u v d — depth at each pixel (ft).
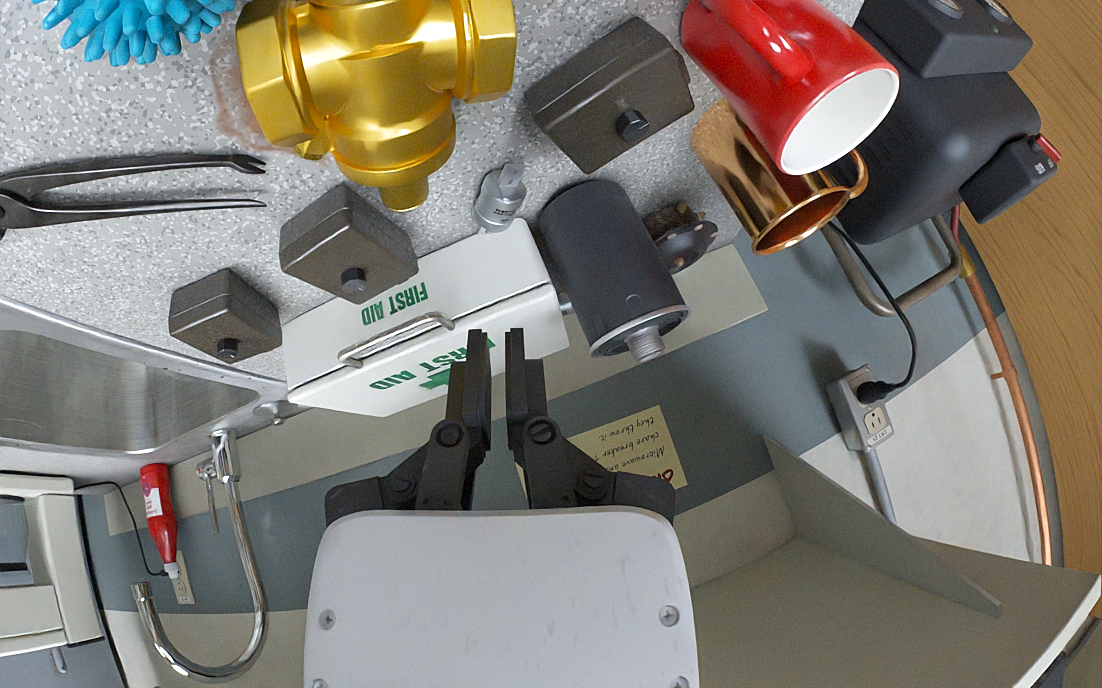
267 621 1.355
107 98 0.297
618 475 0.391
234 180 0.552
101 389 1.378
